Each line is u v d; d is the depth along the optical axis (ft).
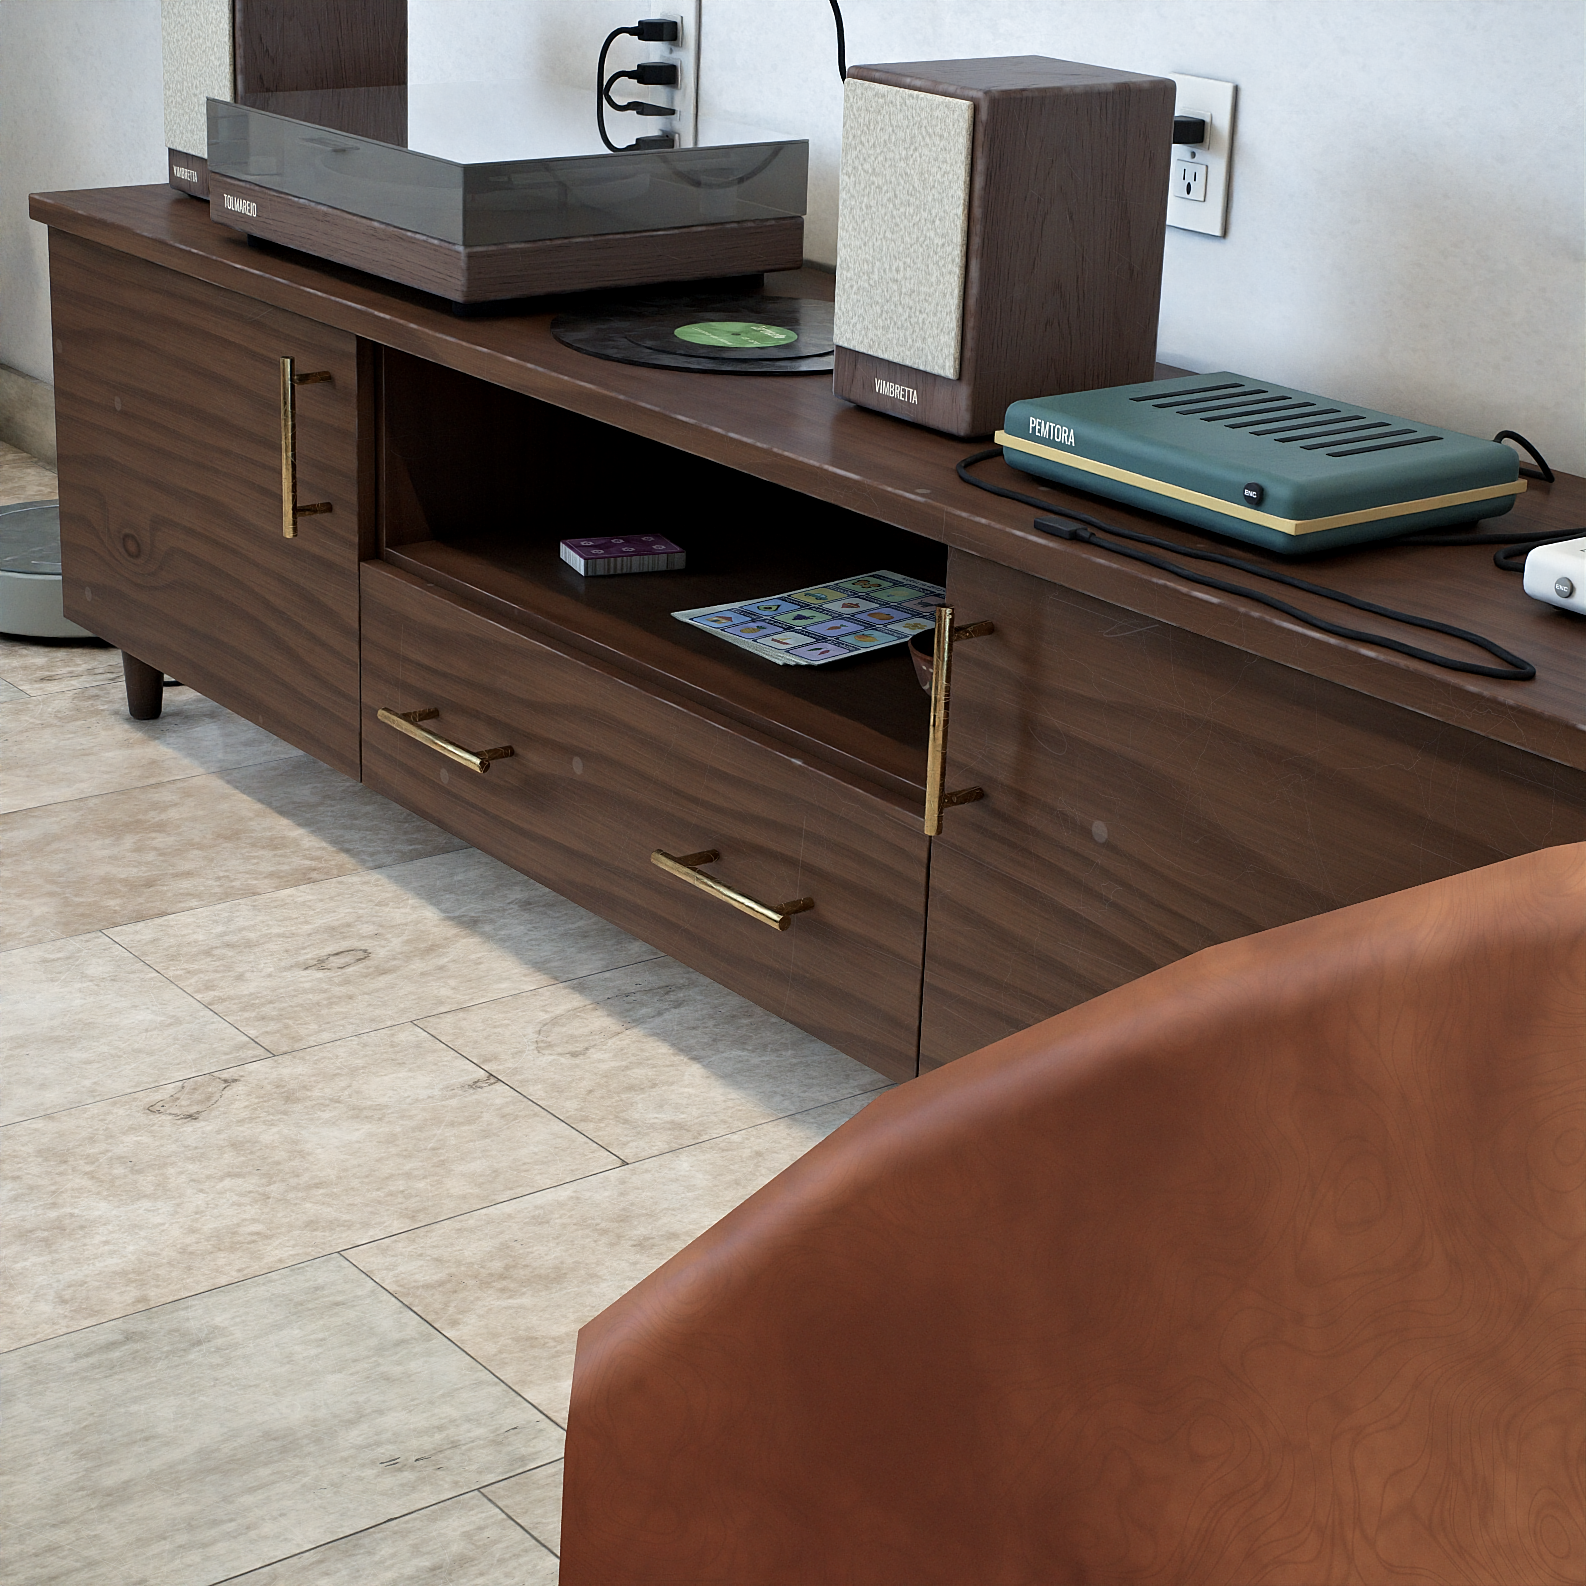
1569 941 2.170
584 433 8.962
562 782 8.026
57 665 10.867
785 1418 2.540
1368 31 7.382
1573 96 6.954
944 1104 2.502
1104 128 7.062
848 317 7.293
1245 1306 2.355
